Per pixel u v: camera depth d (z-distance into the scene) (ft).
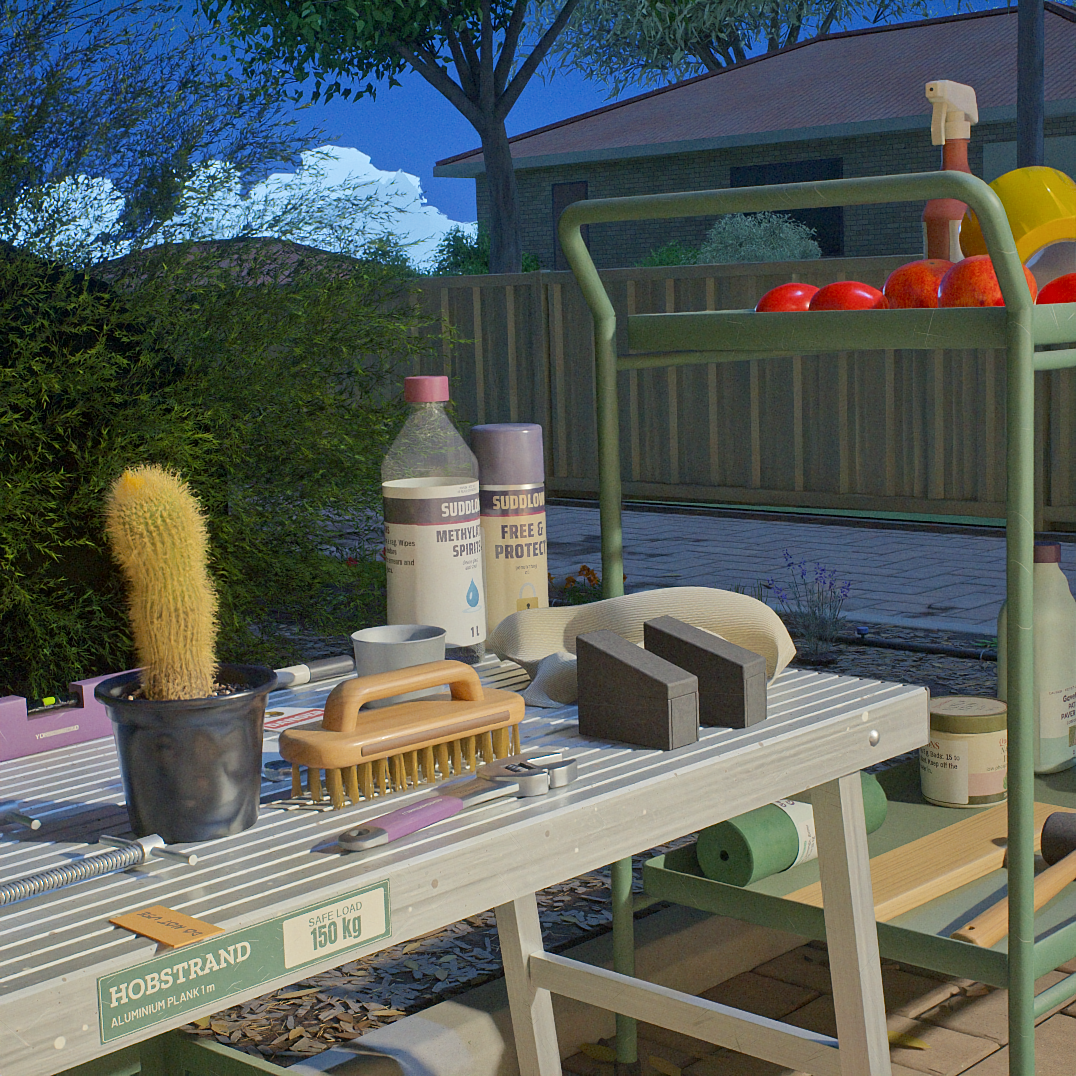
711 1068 6.385
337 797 3.761
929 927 5.799
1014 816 5.115
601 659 4.266
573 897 7.809
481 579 5.188
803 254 98.031
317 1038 6.420
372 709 4.008
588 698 4.309
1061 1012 6.802
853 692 4.704
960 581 16.439
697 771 4.035
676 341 5.831
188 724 3.514
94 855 3.536
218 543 9.653
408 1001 6.698
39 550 8.688
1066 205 5.853
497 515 5.289
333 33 74.285
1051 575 7.535
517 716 4.056
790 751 4.289
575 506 23.190
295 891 3.263
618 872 6.178
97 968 2.936
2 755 4.278
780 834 6.250
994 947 5.609
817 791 4.656
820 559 18.028
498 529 5.294
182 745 3.529
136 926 3.099
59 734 4.392
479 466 5.301
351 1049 6.122
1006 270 4.864
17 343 8.315
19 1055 2.839
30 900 3.269
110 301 9.580
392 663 4.615
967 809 7.071
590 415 23.558
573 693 4.694
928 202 6.772
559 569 17.963
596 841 3.802
